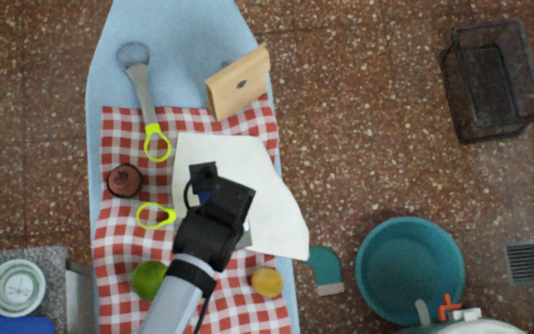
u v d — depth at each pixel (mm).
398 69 2216
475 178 2124
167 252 1199
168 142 1227
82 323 1244
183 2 1325
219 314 1172
